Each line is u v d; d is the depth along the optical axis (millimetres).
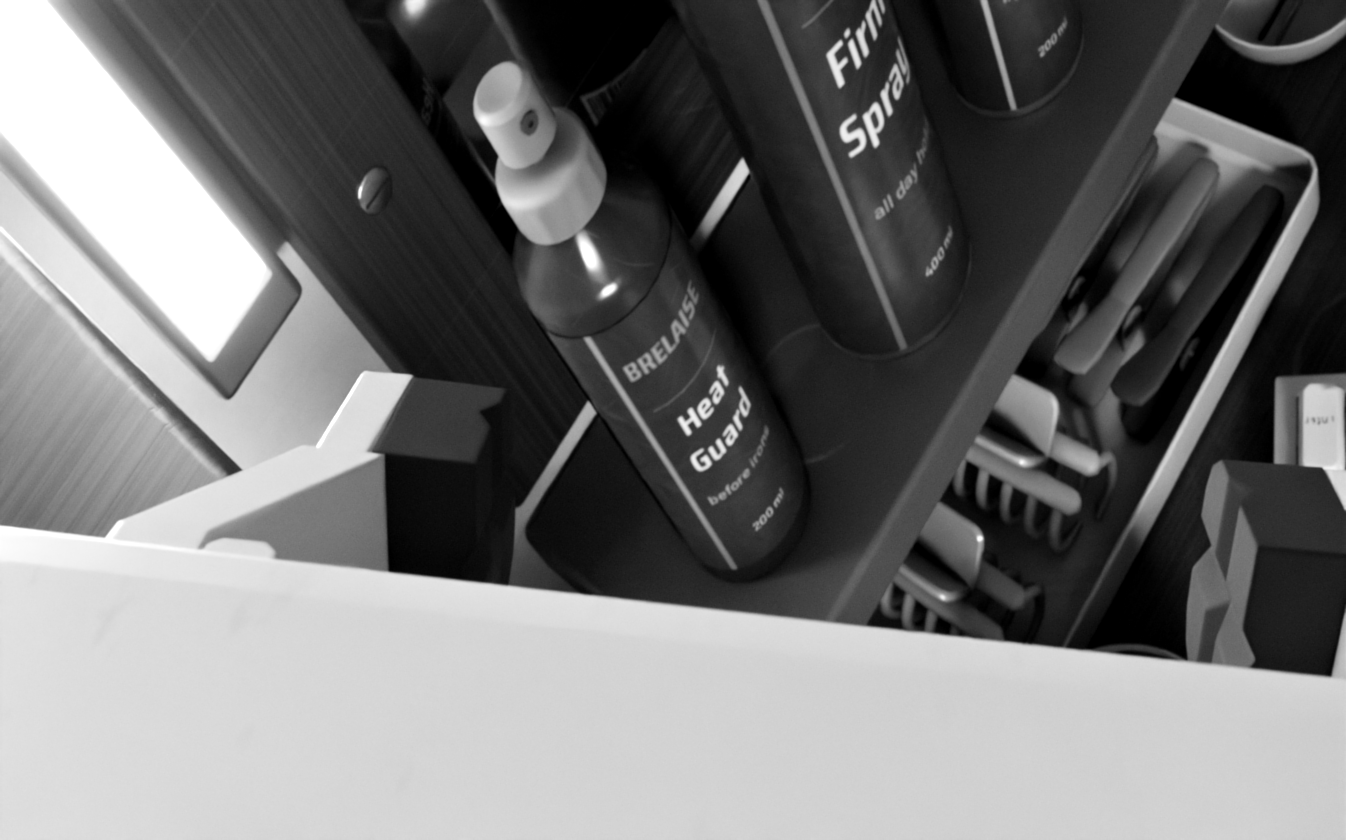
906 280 500
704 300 441
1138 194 707
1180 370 651
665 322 426
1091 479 659
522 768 85
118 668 91
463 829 81
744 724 89
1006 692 92
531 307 422
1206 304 650
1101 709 91
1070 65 540
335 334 476
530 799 83
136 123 368
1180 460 638
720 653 94
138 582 98
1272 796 85
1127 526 622
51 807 81
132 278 382
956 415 510
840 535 507
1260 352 653
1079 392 673
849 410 526
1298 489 136
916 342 521
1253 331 654
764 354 551
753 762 86
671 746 87
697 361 441
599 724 88
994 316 517
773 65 430
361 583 100
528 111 385
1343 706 93
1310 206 657
